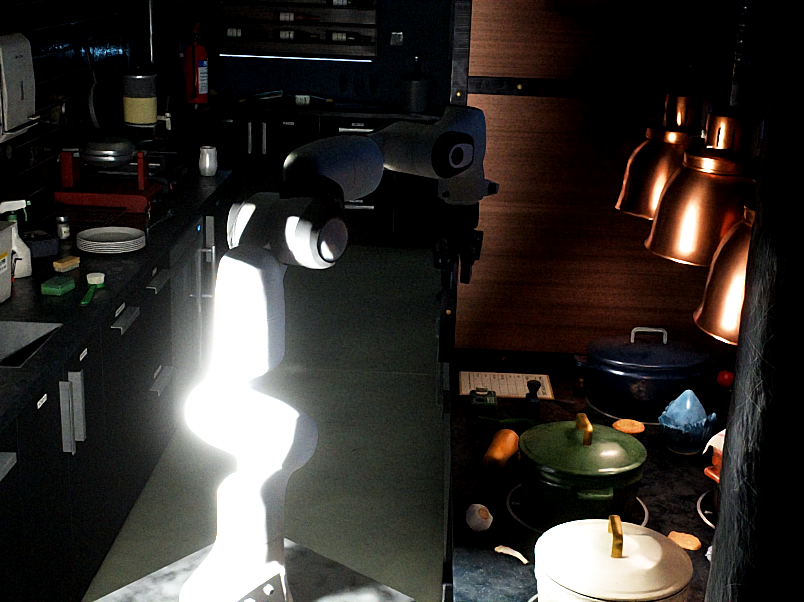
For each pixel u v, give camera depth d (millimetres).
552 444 2126
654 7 2676
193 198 4754
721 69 2713
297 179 1824
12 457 2577
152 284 3907
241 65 7719
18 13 4035
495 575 1947
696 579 1959
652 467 2383
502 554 2016
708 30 2688
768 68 2710
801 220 290
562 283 2876
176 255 4327
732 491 337
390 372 5398
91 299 3379
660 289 2874
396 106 7685
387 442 4632
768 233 311
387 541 3859
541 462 2086
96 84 4818
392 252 7530
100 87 4866
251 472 1821
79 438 3115
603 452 2100
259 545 1884
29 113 3836
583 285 2876
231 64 7719
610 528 1796
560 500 2084
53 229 4166
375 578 3630
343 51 7655
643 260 2853
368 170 1890
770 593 310
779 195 305
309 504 4093
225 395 1838
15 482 2699
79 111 4745
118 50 5327
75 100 4716
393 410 4955
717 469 2131
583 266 2862
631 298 2883
